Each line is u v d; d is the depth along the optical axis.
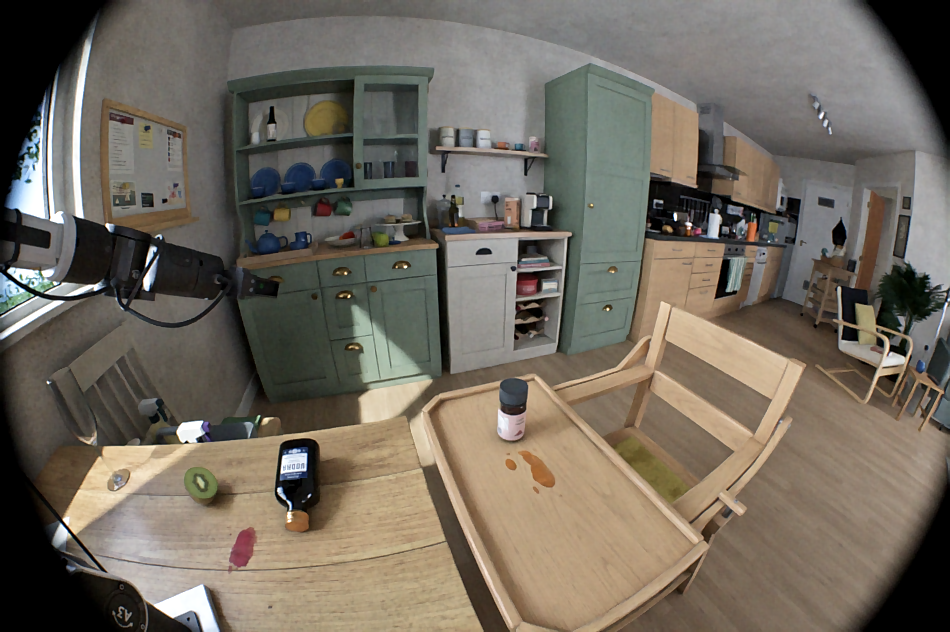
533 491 0.388
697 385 1.819
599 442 0.459
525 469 0.427
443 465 0.419
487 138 1.833
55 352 0.275
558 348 2.357
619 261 2.107
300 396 1.656
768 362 0.429
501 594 0.242
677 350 2.299
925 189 0.867
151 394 0.676
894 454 0.748
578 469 0.422
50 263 0.080
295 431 1.411
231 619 0.159
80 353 0.369
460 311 1.854
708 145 2.545
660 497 0.343
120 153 0.480
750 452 0.411
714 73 1.698
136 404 0.534
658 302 2.332
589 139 1.687
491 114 1.902
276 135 1.340
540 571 0.275
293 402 1.636
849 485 0.763
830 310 2.493
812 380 1.682
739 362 0.490
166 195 0.806
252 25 1.069
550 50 1.843
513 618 0.216
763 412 1.462
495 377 1.994
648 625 0.581
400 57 1.541
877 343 1.616
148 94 0.540
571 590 0.249
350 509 0.342
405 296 1.691
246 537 0.263
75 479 0.191
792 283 3.626
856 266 2.254
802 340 2.366
